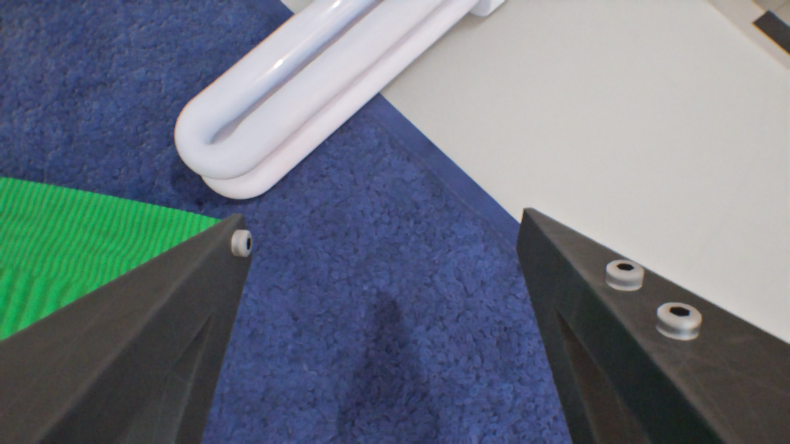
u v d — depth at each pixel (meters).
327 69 0.151
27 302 0.161
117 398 0.062
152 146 0.178
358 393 0.152
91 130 0.181
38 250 0.165
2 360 0.060
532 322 0.154
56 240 0.166
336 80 0.152
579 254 0.081
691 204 0.165
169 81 0.185
